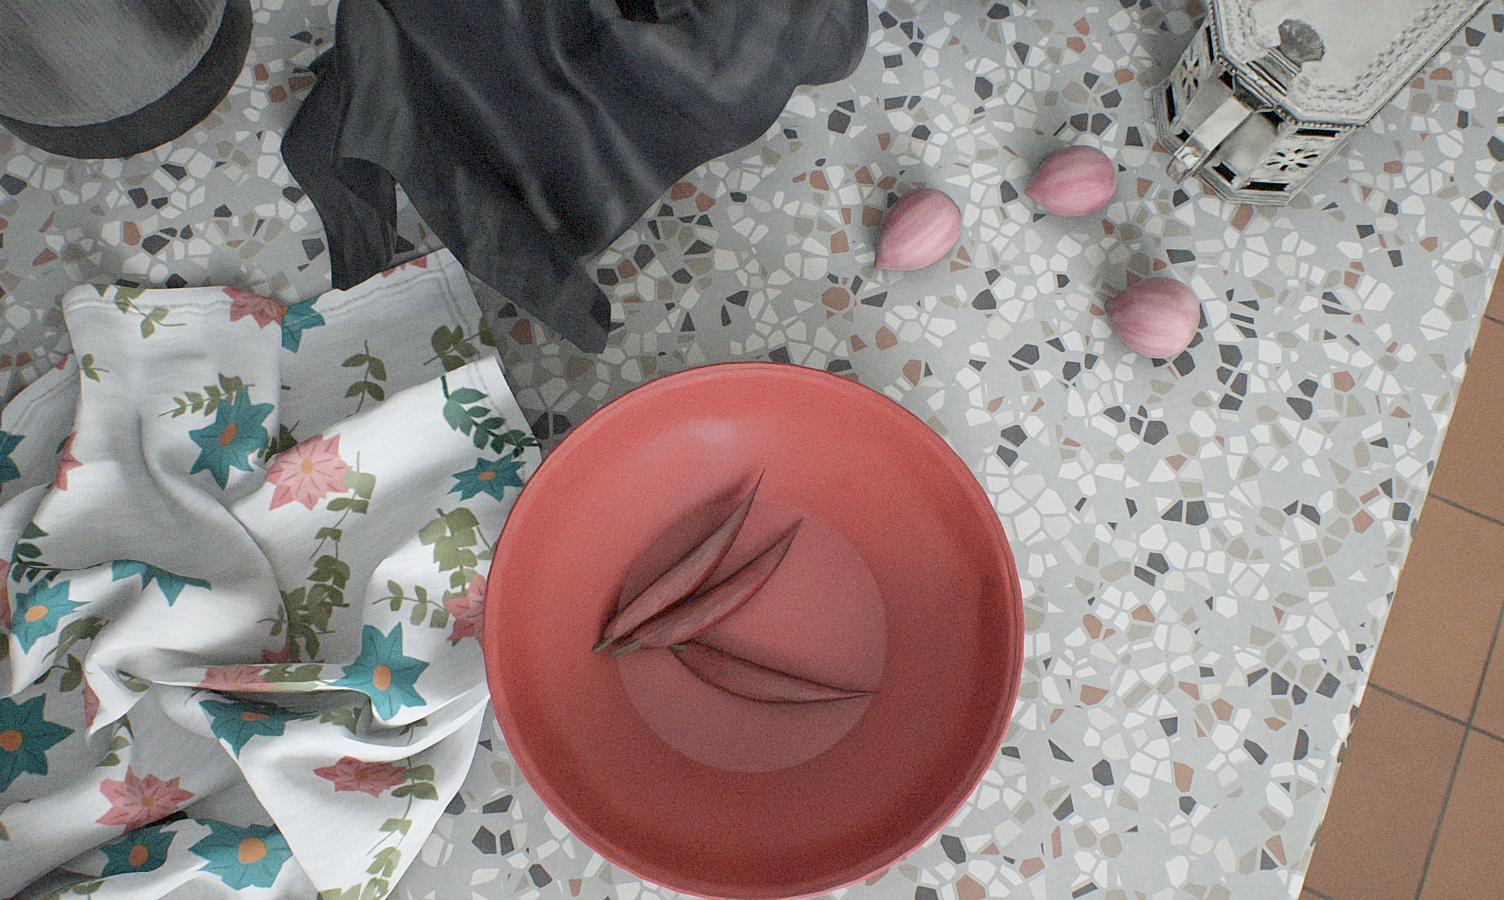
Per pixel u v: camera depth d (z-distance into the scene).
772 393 0.398
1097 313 0.438
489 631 0.370
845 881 0.355
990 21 0.463
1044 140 0.452
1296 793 0.402
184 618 0.377
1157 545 0.420
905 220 0.423
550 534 0.394
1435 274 0.443
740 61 0.391
